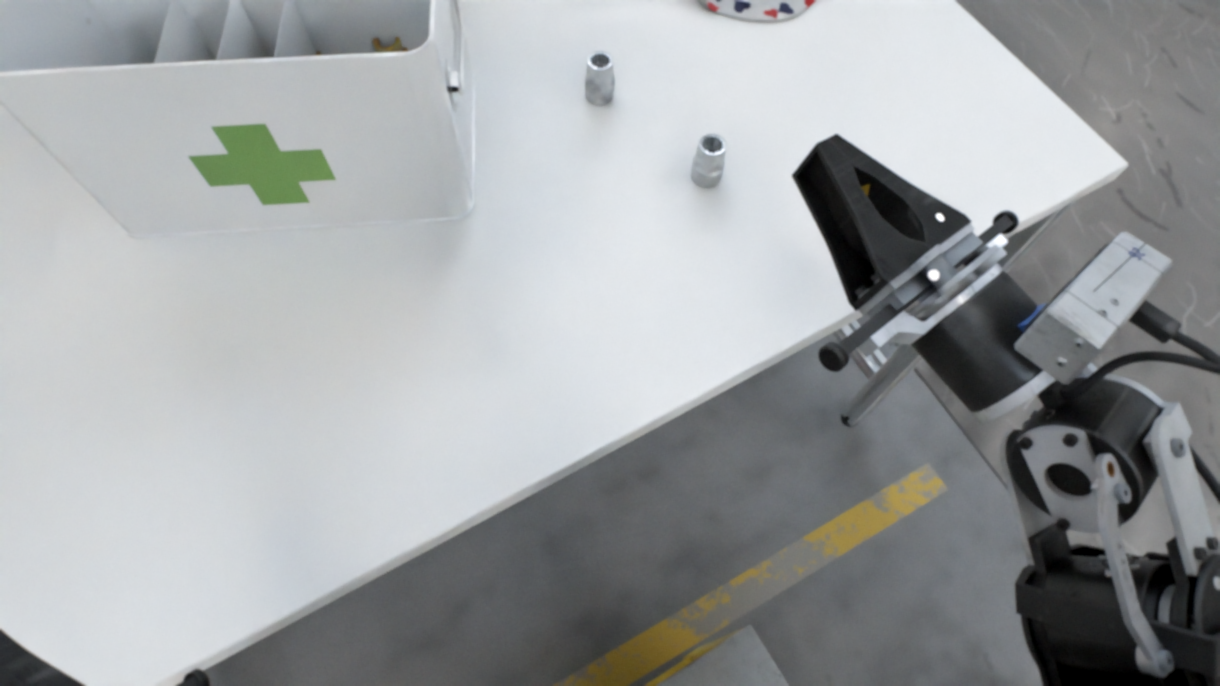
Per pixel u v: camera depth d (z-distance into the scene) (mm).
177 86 512
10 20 538
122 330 624
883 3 829
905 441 1433
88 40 631
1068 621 332
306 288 647
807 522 1358
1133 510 318
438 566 1306
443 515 563
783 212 697
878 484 1394
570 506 1360
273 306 638
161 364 611
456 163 623
